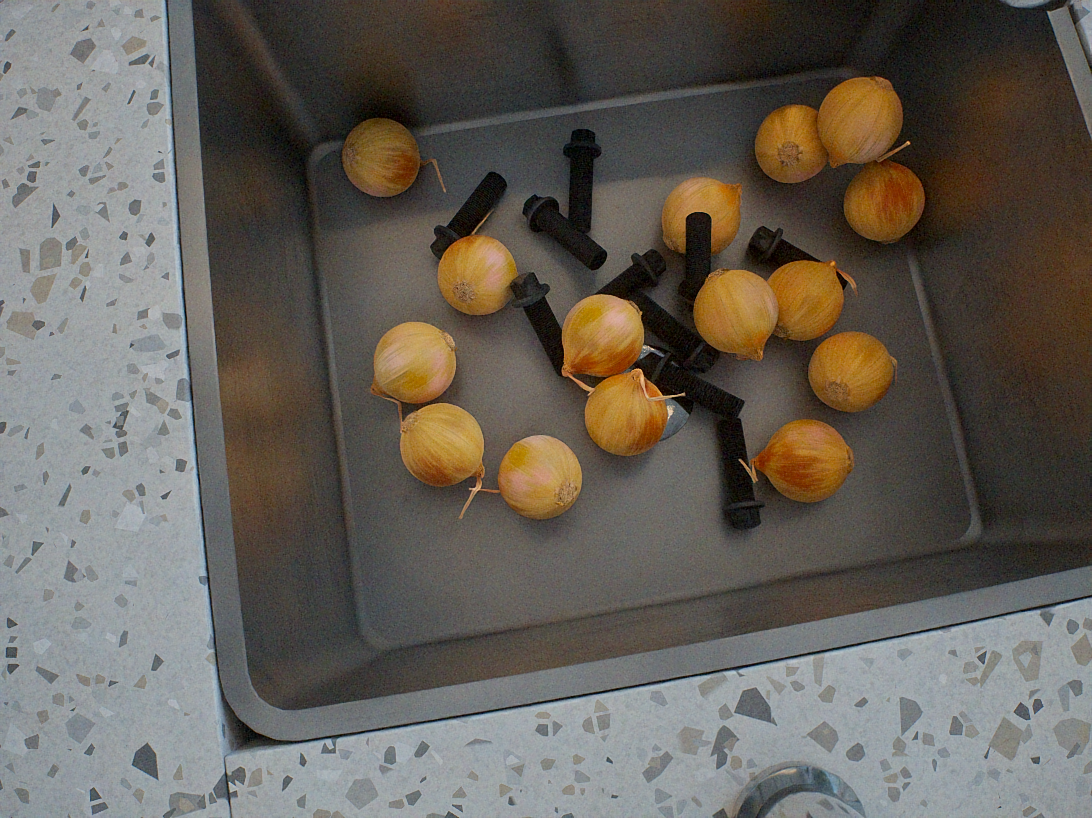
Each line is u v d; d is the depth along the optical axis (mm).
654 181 547
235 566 318
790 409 518
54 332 333
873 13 501
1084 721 305
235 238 381
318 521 445
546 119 555
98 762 301
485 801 300
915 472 511
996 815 298
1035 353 424
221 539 319
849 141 469
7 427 325
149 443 324
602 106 556
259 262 413
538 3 444
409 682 338
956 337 502
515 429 516
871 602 337
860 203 504
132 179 345
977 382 486
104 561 315
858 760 302
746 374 522
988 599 315
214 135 372
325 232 540
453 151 551
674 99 558
